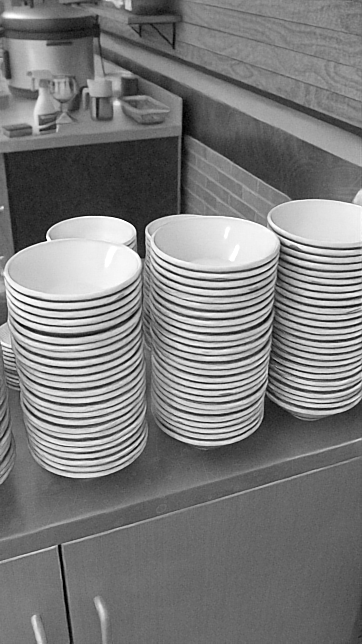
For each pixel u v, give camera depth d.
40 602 0.929
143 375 0.875
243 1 1.940
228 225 0.929
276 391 1.004
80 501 0.900
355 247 0.869
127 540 0.935
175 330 0.853
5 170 2.381
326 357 0.942
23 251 0.850
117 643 1.044
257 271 0.810
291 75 1.779
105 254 0.878
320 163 1.790
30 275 0.844
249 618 1.155
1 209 2.614
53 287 0.860
